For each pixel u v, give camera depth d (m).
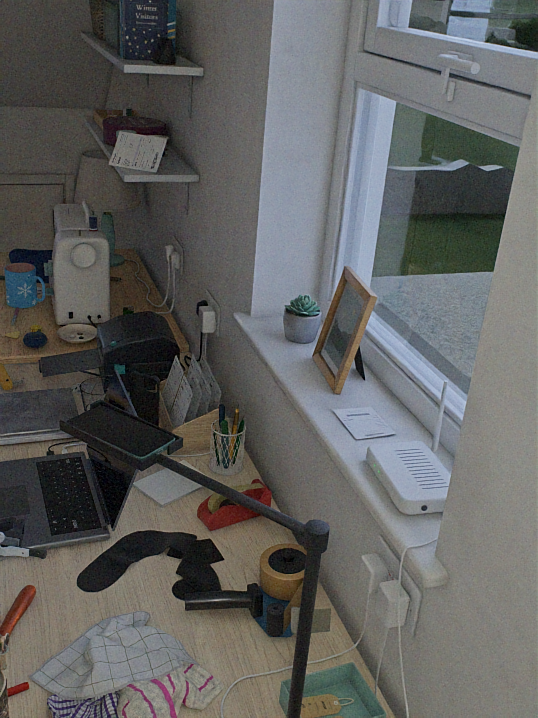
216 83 2.041
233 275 2.024
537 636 0.956
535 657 0.963
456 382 1.677
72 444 1.924
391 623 1.241
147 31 2.157
